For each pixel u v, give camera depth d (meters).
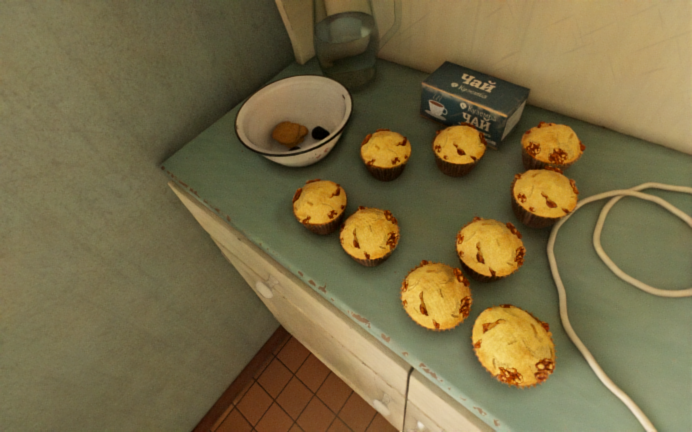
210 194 0.520
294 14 0.625
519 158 0.481
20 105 0.429
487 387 0.325
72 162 0.502
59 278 0.560
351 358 0.583
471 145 0.439
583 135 0.490
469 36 0.530
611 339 0.335
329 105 0.558
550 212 0.377
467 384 0.329
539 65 0.492
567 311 0.355
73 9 0.429
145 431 0.908
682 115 0.424
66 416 0.689
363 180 0.496
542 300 0.365
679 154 0.449
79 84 0.467
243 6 0.604
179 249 0.730
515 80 0.530
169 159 0.580
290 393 1.166
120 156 0.551
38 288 0.541
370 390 0.804
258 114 0.549
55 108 0.458
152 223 0.651
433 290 0.327
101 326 0.661
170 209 0.669
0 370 0.550
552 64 0.480
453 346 0.350
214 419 1.137
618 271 0.366
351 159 0.523
